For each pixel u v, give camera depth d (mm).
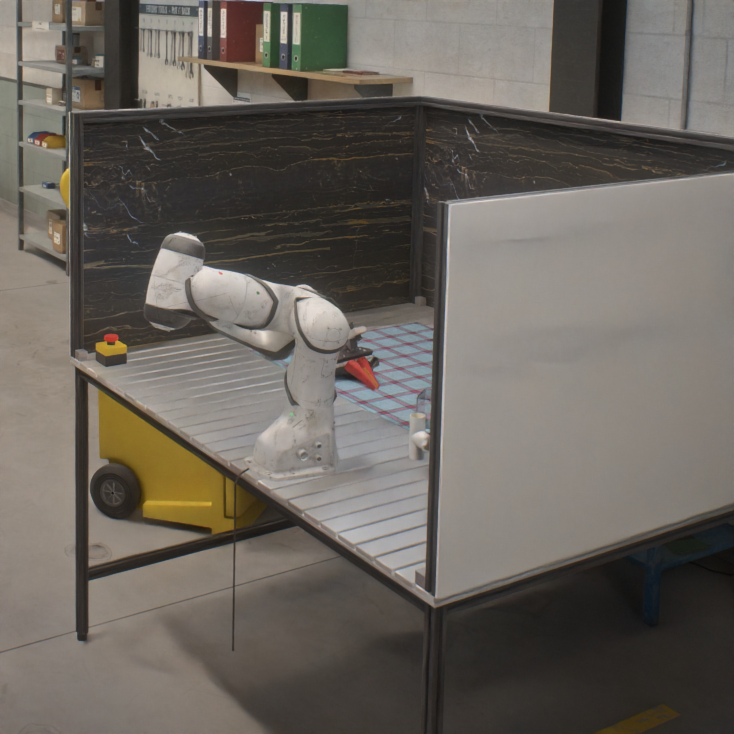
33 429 5381
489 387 2211
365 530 2473
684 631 3768
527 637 3721
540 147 3709
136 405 3223
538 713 3334
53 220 8661
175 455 4419
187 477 4411
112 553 4229
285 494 2641
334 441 2794
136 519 4498
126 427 4479
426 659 2252
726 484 2606
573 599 3955
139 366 3509
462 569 2225
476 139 3950
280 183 3909
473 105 3911
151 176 3664
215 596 3944
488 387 2210
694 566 4191
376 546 2403
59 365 6275
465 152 3998
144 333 3709
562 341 2297
